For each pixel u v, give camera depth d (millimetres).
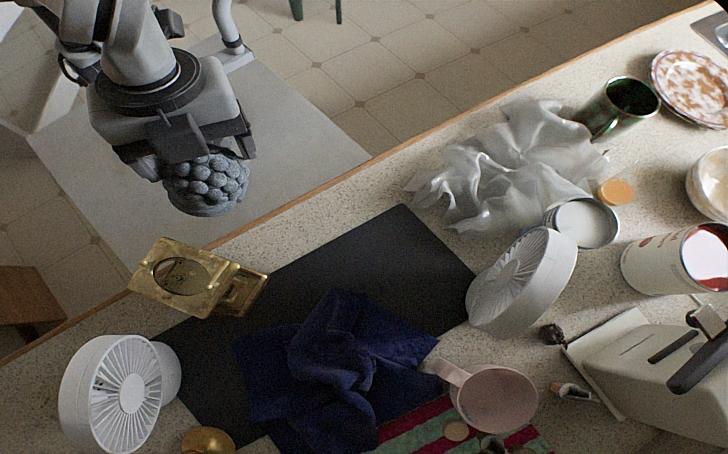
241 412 485
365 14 1724
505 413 447
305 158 748
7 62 1692
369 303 512
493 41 1688
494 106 587
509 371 447
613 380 430
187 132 253
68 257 1461
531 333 509
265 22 1715
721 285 422
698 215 547
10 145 1431
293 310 515
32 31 1738
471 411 466
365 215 547
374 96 1617
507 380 474
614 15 1742
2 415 481
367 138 1571
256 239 540
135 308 518
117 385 347
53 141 761
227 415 484
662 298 518
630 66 609
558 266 326
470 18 1720
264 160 747
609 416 482
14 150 1484
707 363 291
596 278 526
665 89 571
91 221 720
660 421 385
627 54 615
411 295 519
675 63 586
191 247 382
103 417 320
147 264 384
